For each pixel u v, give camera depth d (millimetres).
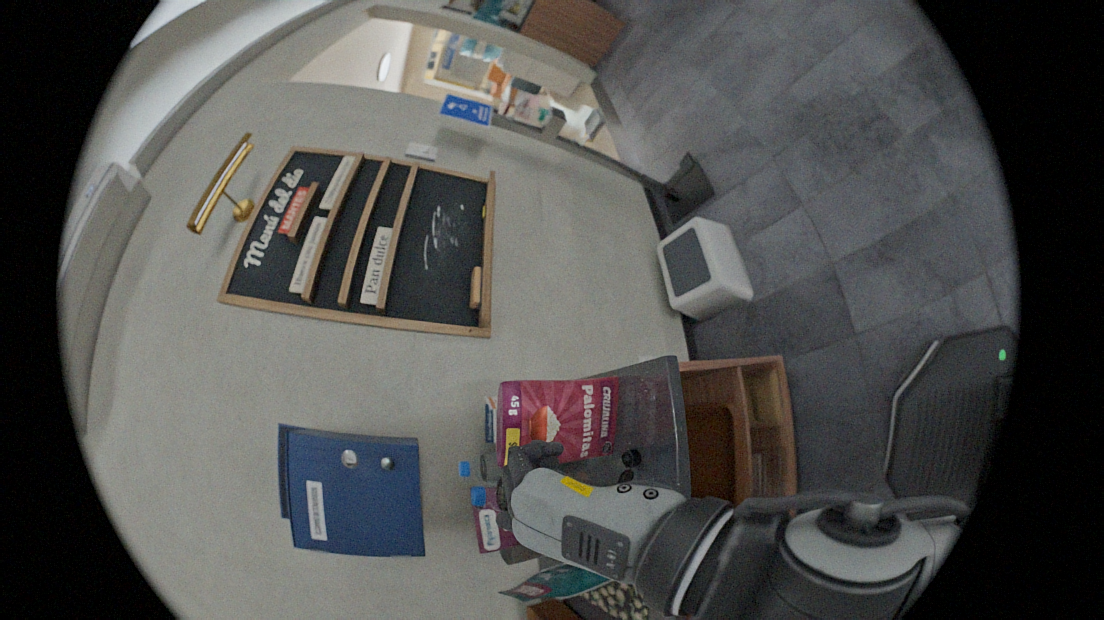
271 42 681
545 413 355
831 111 541
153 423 207
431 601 404
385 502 385
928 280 289
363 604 326
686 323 1192
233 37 458
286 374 482
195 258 404
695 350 1155
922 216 292
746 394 770
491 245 859
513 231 945
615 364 928
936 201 230
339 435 447
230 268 454
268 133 619
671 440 318
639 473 353
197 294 391
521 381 366
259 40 581
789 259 793
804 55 563
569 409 370
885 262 440
